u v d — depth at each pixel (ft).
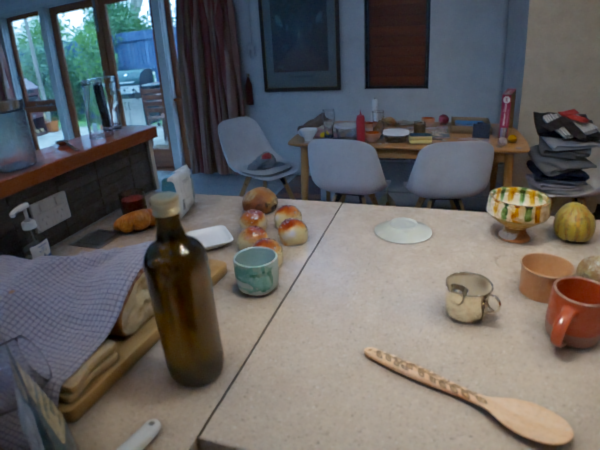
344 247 3.179
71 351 1.957
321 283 2.727
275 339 2.233
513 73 10.129
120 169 4.234
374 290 2.611
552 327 2.021
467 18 11.453
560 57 8.477
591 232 2.892
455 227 3.380
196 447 1.672
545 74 8.711
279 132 14.694
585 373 1.807
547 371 1.851
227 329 2.335
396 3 12.147
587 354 1.919
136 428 1.715
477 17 11.356
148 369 2.058
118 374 1.983
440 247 3.078
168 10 14.556
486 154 7.307
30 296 2.140
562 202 9.614
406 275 2.749
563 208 3.013
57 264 2.380
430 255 2.977
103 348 1.980
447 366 1.953
